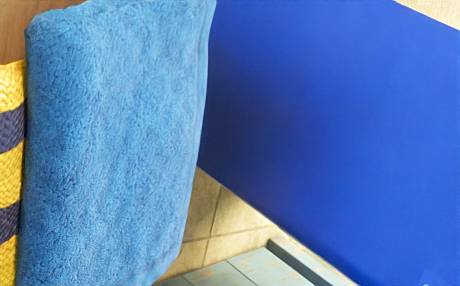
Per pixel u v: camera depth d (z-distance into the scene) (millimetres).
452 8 2588
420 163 1165
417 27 1221
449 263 1110
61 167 328
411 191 1161
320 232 1213
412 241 1142
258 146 1304
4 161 322
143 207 381
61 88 318
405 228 1152
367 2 1273
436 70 1189
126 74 349
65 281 351
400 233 1153
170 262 424
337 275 2206
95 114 332
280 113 1300
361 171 1206
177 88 381
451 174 1139
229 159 1325
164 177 388
